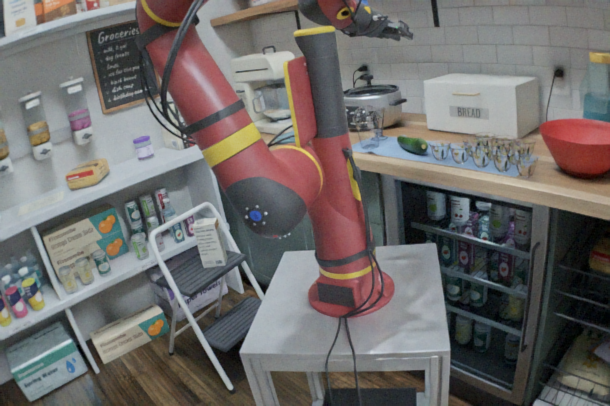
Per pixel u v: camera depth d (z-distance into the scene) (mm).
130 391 1847
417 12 1726
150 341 2194
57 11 1594
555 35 1334
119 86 2118
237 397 1761
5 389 1857
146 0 635
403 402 1305
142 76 750
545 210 1059
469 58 1641
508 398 1372
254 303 1982
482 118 1452
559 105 1433
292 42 2357
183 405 1744
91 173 1859
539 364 1277
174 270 1884
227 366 1953
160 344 2162
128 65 2124
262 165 753
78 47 1927
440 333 880
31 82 1804
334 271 984
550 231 1086
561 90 1400
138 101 2202
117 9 1751
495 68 1574
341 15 948
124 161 2238
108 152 2167
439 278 1065
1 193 1809
